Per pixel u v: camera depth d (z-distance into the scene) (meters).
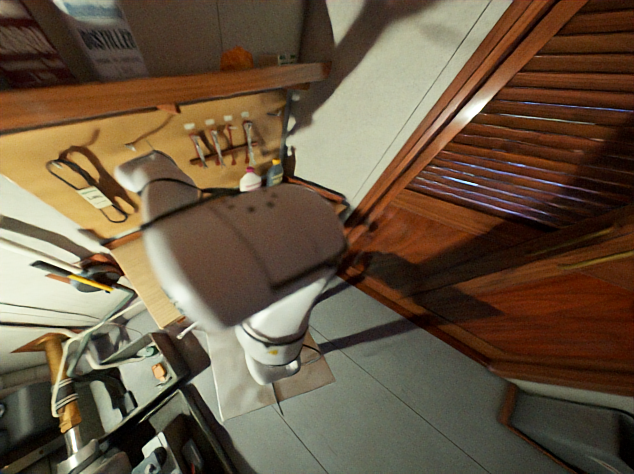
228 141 0.797
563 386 0.869
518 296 0.830
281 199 0.095
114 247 0.823
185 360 1.205
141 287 0.689
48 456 0.857
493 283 0.857
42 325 0.912
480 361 1.161
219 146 0.787
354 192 0.961
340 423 0.985
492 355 1.128
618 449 0.817
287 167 1.170
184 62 0.532
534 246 0.679
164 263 0.073
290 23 0.628
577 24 0.404
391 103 0.637
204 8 0.479
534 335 0.893
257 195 0.099
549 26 0.420
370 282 1.473
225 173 0.919
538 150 0.543
